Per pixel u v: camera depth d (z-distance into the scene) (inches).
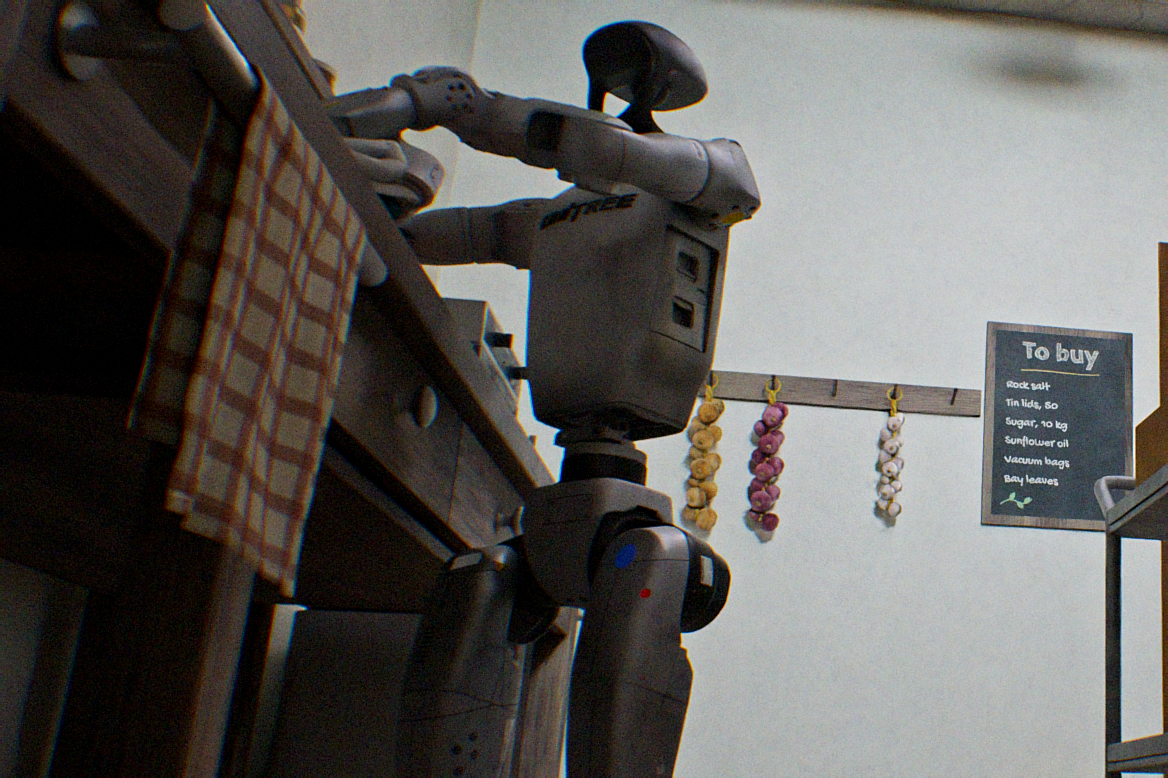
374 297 46.21
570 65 149.50
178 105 31.73
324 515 52.53
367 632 94.83
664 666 50.07
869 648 137.72
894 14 159.13
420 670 53.62
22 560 62.52
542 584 54.89
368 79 114.48
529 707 91.80
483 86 146.87
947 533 142.66
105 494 49.68
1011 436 146.31
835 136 153.21
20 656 68.53
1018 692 139.35
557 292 57.33
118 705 34.18
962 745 136.75
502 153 52.23
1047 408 148.02
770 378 142.94
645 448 139.12
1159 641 143.75
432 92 50.27
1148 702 141.66
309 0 100.32
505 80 147.55
